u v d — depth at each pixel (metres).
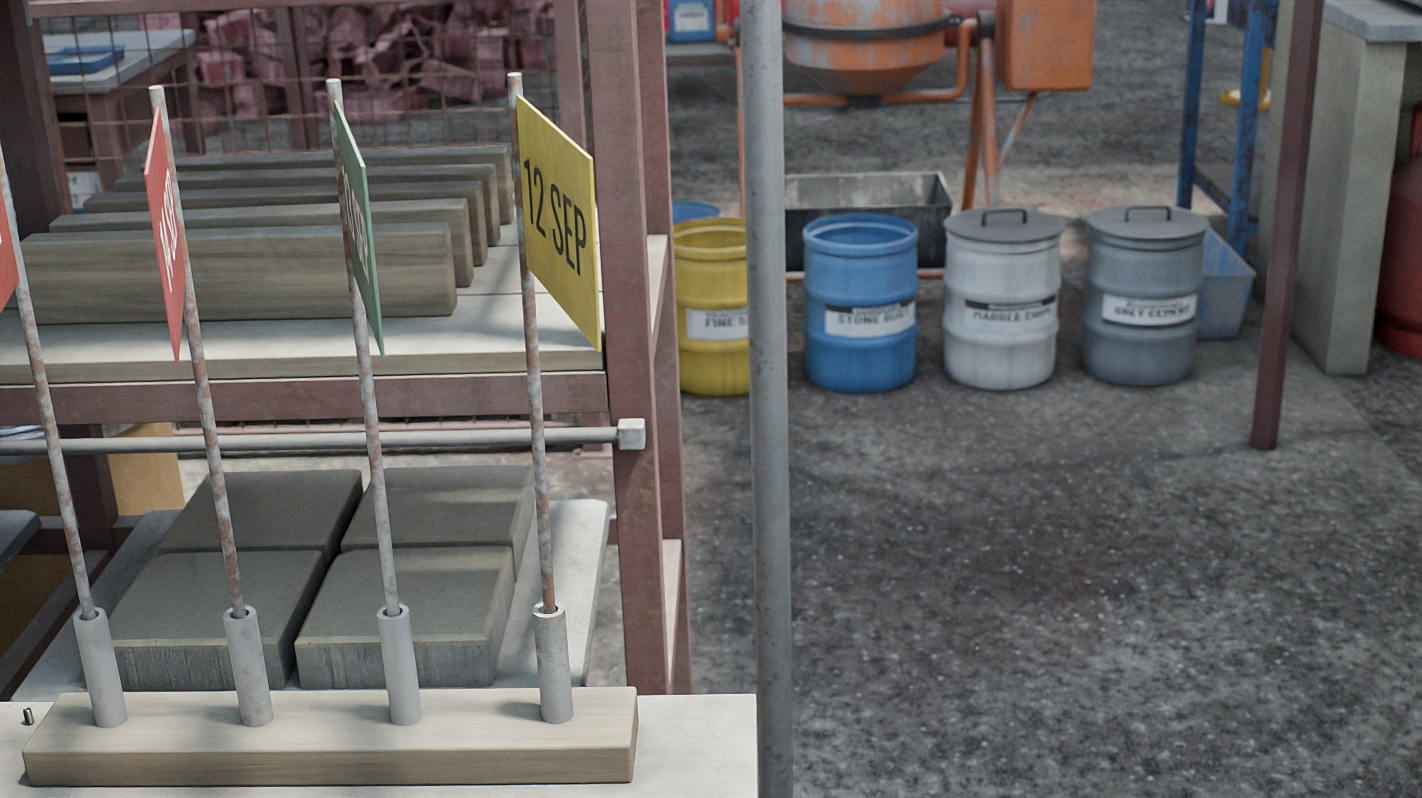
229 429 3.560
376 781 1.023
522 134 0.863
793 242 4.625
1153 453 3.441
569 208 0.799
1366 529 3.084
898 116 6.503
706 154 6.019
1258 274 4.309
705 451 3.533
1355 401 3.662
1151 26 8.264
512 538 1.804
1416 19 3.493
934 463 3.434
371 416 0.949
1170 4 8.898
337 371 1.453
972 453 3.475
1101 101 6.649
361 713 1.051
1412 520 3.110
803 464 3.453
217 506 0.978
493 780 1.021
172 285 0.817
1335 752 2.421
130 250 1.518
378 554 1.770
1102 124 6.267
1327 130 3.751
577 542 1.909
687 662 2.085
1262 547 3.033
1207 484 3.293
